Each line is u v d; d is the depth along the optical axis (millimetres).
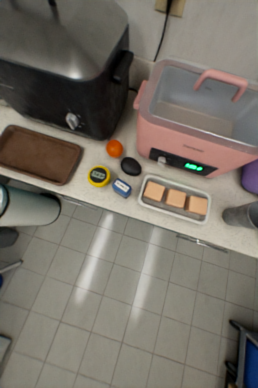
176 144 305
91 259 1161
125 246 1205
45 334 1010
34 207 905
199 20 318
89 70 236
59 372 960
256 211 350
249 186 401
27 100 331
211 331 1081
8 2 234
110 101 323
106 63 255
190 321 1090
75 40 229
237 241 390
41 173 403
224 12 297
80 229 1219
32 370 954
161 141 312
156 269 1173
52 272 1118
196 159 337
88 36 237
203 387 989
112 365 989
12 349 977
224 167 332
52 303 1063
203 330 1079
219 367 1025
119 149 393
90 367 978
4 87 312
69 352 992
